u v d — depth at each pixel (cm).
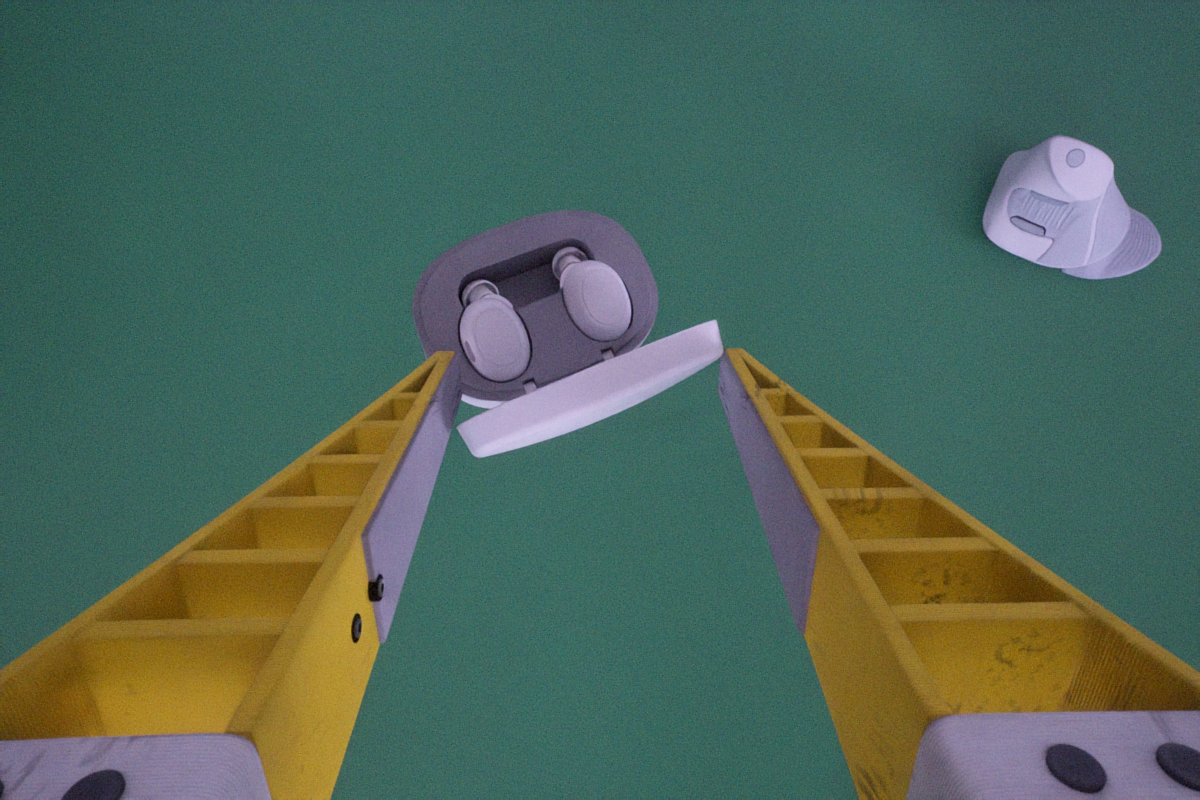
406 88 50.1
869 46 49.3
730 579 47.5
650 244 48.9
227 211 50.0
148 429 49.3
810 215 48.7
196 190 50.2
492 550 48.1
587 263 18.6
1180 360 47.4
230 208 50.0
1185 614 46.4
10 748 6.6
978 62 48.9
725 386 16.6
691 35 49.7
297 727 7.8
